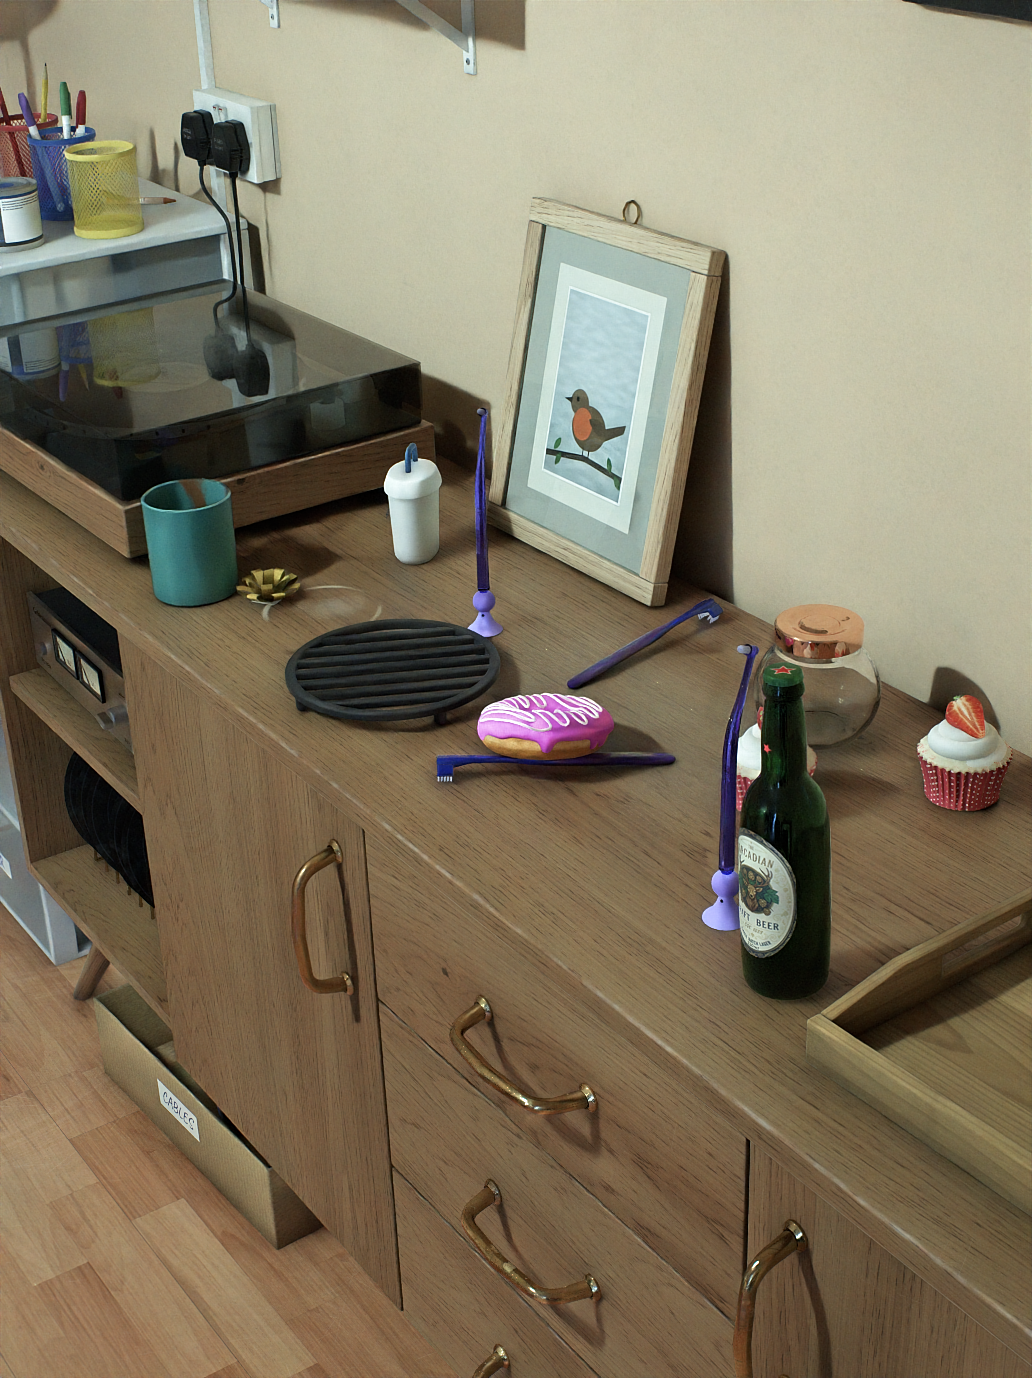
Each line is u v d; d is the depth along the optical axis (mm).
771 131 1628
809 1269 1204
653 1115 1309
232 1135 2155
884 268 1565
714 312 1732
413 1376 1986
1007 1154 1100
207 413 2042
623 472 1832
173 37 2482
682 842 1461
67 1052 2473
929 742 1486
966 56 1434
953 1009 1256
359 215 2223
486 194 2001
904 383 1583
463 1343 1689
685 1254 1326
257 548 1971
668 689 1676
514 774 1557
